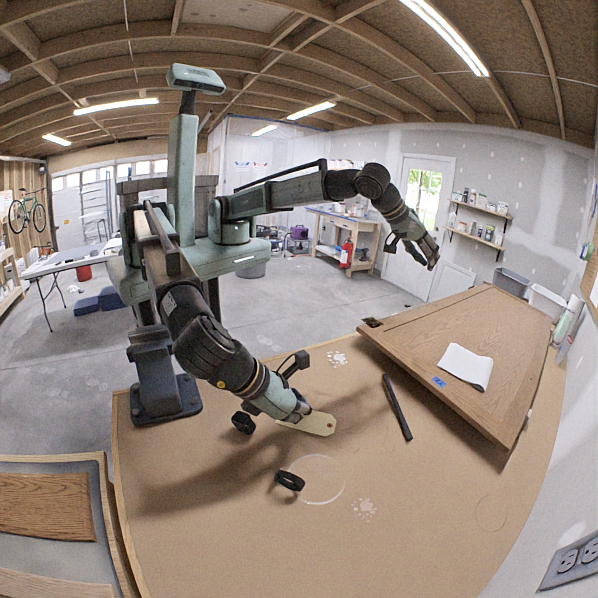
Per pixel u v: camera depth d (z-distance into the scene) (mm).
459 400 449
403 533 243
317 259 4527
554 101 692
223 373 281
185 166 688
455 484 311
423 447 404
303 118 3814
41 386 1138
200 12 701
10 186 1820
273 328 2387
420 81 1621
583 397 292
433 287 3021
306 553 224
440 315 834
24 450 628
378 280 3845
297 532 257
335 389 559
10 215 1943
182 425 417
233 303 2762
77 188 3521
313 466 375
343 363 648
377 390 560
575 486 116
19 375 1103
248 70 1668
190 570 168
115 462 297
